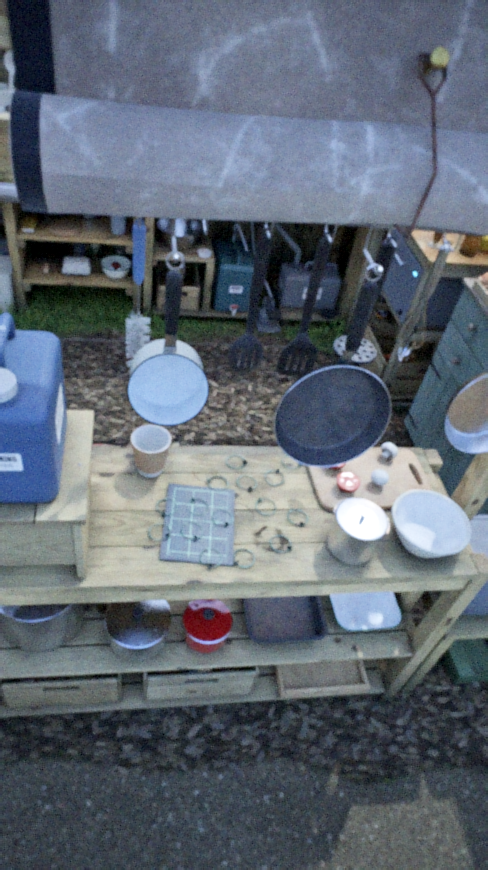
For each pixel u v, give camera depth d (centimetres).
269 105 59.4
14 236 308.1
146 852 170.8
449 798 191.2
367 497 162.4
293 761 193.3
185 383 115.1
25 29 52.6
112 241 316.2
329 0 53.7
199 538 147.4
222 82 57.5
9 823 171.5
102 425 290.1
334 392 120.0
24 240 310.4
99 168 53.4
